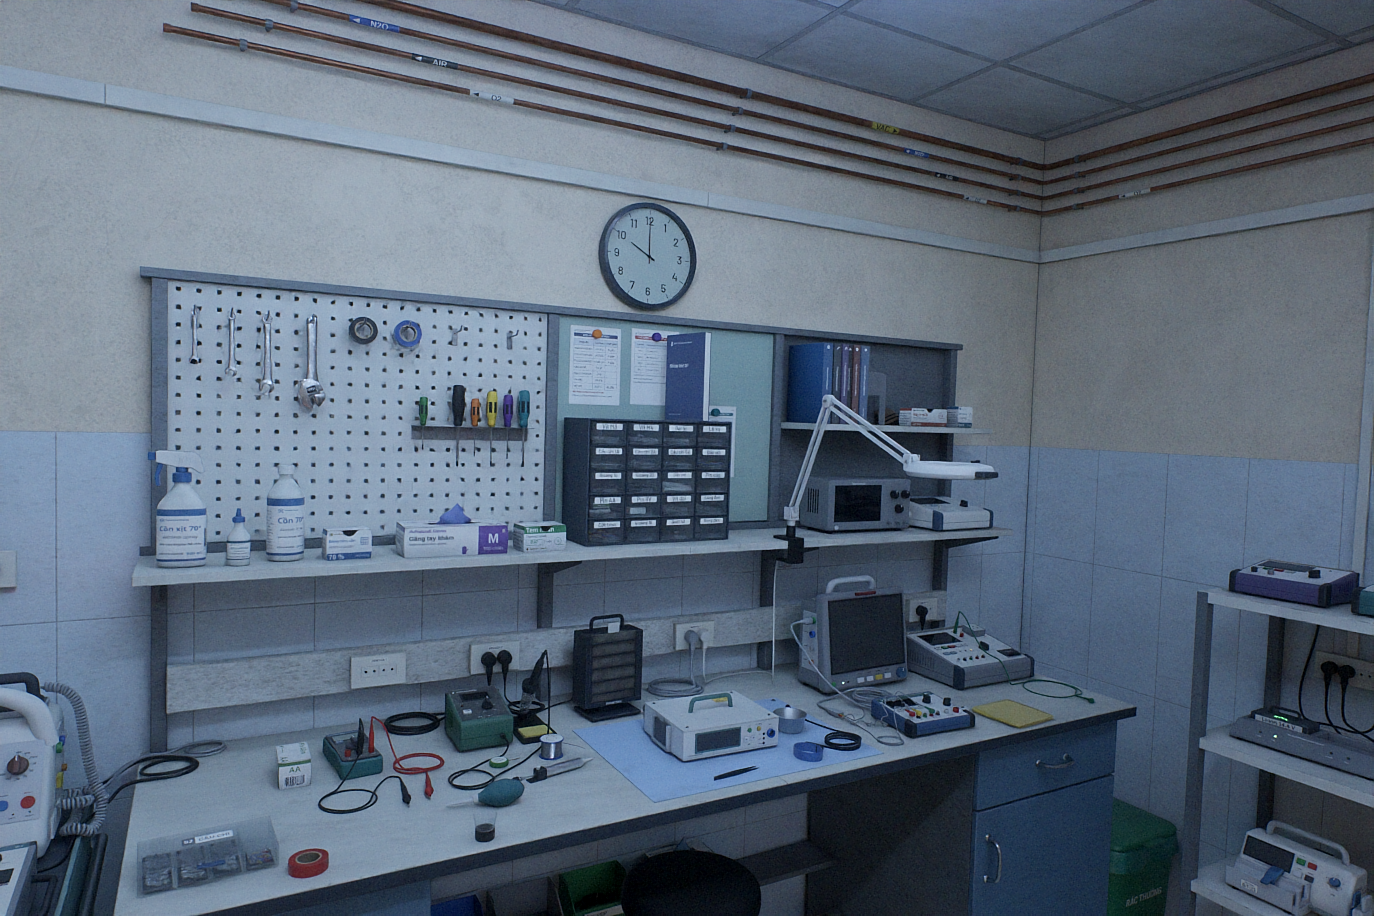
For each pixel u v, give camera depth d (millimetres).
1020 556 3288
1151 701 2858
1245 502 2604
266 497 1976
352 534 1929
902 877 2444
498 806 1698
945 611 2998
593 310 2323
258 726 2027
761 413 2631
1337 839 2390
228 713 1995
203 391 1903
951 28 2335
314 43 2006
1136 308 2910
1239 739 2312
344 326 2037
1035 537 3257
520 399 2215
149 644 1910
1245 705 2602
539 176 2262
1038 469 3246
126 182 1844
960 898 2258
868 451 2870
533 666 2269
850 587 2885
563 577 2381
